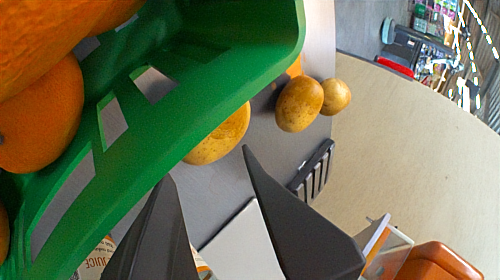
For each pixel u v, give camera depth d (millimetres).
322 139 515
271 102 275
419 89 1092
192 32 121
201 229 309
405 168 836
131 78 112
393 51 3323
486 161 632
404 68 1232
